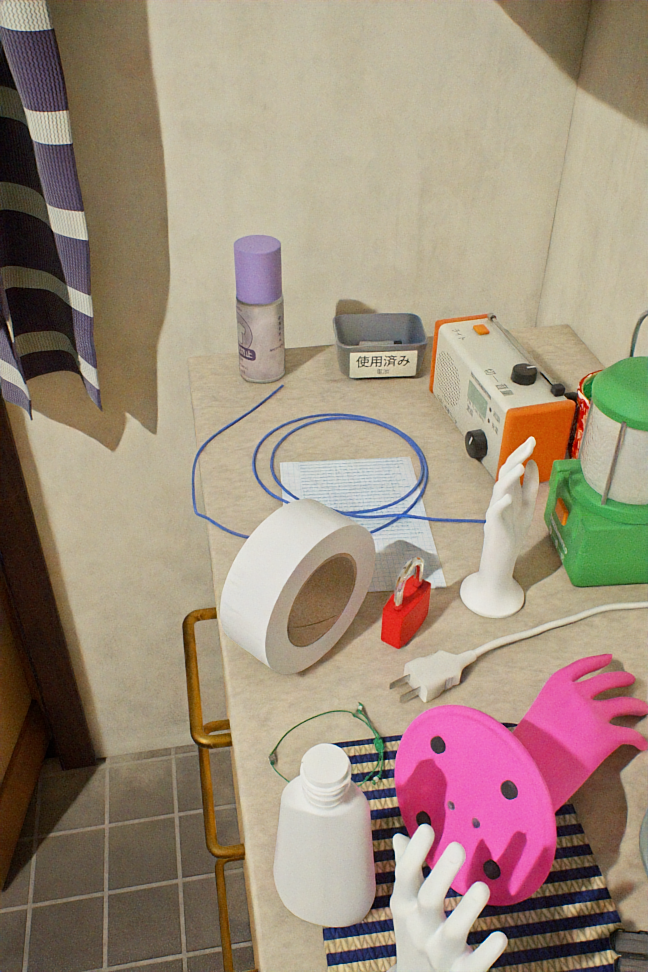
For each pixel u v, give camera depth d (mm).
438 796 500
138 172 954
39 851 1418
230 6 872
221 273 1042
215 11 873
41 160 849
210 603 1372
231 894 1363
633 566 688
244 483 810
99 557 1275
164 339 1081
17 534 1205
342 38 909
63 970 1274
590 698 560
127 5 856
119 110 913
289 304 1083
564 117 1002
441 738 495
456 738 487
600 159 949
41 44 770
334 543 588
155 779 1523
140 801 1490
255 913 497
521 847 460
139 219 986
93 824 1456
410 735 514
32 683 1472
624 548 675
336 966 469
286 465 830
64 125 819
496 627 669
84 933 1316
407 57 932
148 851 1419
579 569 688
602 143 941
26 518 1191
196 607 1372
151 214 984
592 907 494
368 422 890
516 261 1103
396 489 801
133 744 1550
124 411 1134
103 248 998
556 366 980
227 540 747
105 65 884
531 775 453
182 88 910
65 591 1303
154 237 1001
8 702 1389
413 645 654
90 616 1343
